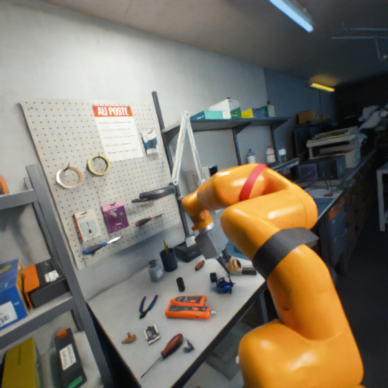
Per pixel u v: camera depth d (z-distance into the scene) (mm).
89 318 596
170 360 547
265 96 2049
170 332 639
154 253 1157
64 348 714
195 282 870
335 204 1590
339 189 1705
